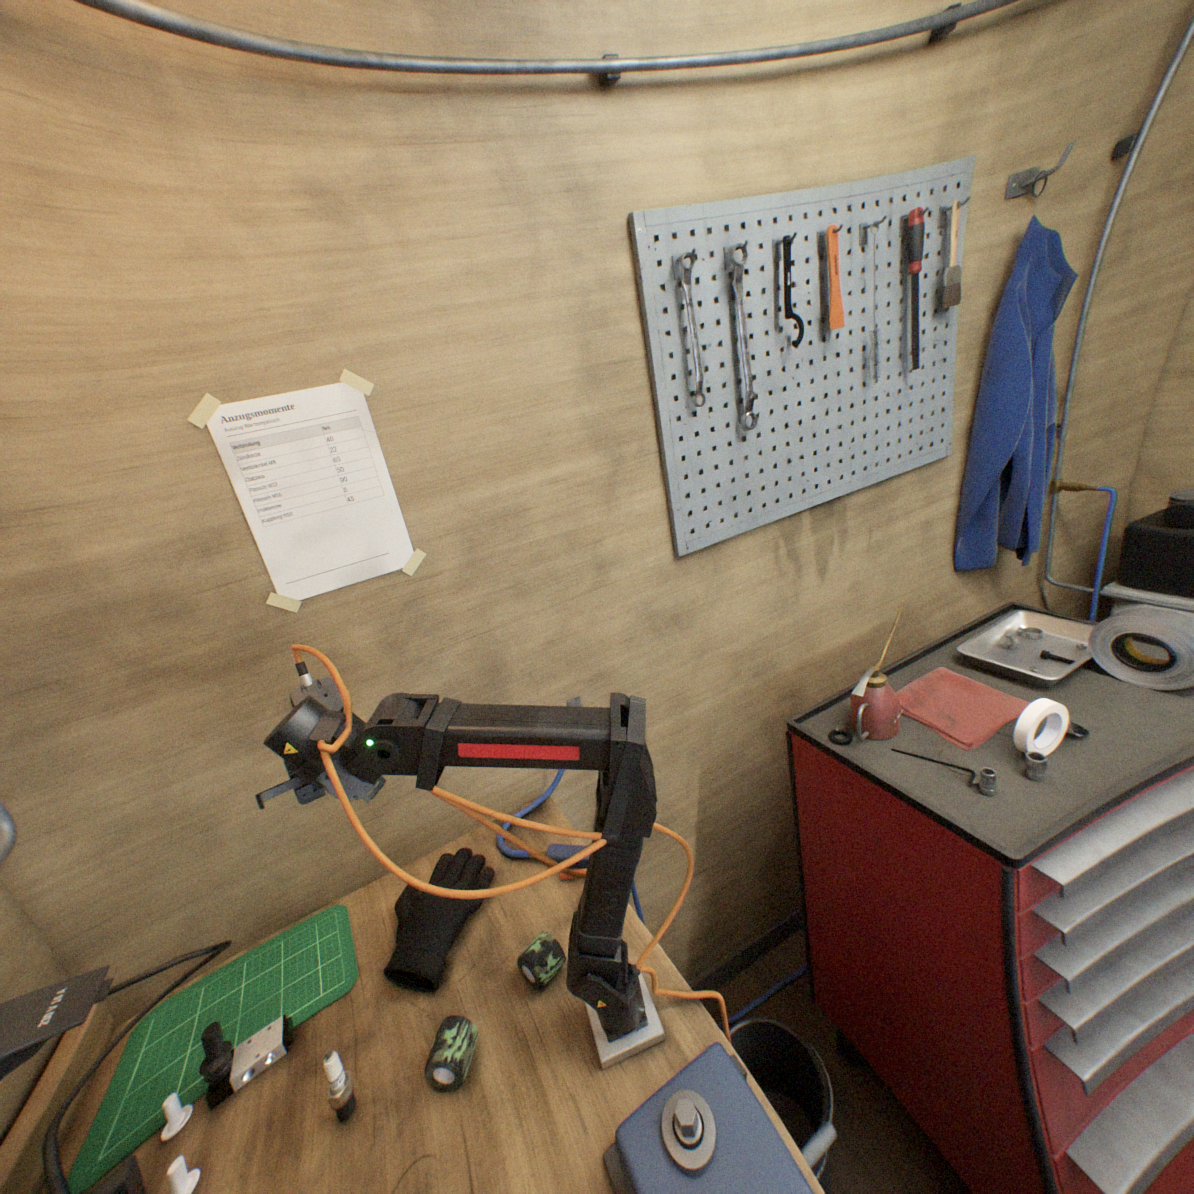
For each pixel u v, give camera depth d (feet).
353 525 3.226
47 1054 3.057
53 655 2.818
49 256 2.538
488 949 3.102
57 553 2.733
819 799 3.941
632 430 3.852
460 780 3.910
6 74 2.460
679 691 4.582
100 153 2.543
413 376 3.190
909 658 4.358
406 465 3.281
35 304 2.547
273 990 3.138
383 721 2.054
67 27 2.492
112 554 2.809
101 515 2.759
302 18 2.709
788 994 5.498
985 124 4.530
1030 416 5.003
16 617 2.739
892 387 4.723
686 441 3.991
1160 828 3.113
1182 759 3.231
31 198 2.504
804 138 3.901
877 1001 4.142
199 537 2.937
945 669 4.141
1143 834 3.066
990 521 5.477
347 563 3.260
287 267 2.837
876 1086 4.890
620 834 2.116
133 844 3.154
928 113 4.285
